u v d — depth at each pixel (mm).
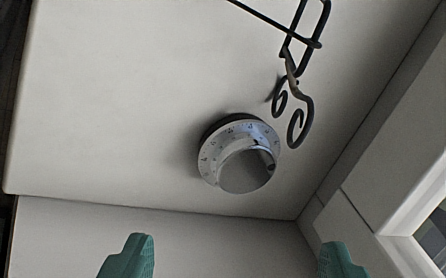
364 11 332
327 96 377
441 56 319
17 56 1213
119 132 333
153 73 310
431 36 357
